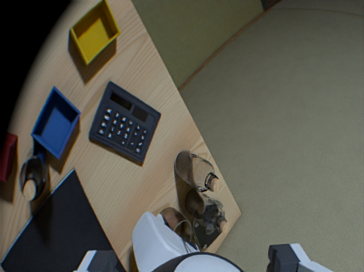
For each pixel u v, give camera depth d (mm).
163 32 812
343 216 470
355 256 430
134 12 224
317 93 647
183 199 424
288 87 704
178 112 350
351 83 622
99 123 254
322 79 669
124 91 263
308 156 561
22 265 212
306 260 107
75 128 234
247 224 543
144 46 261
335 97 616
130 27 231
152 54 275
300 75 713
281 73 753
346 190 490
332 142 554
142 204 364
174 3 774
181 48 911
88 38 192
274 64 796
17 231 201
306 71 714
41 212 222
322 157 545
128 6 212
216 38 1011
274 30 950
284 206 528
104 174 295
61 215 250
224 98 803
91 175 278
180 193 414
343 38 749
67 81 197
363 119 551
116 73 249
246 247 521
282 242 496
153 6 716
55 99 192
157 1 716
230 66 909
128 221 354
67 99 193
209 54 1027
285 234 500
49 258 250
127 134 292
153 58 279
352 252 435
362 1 880
